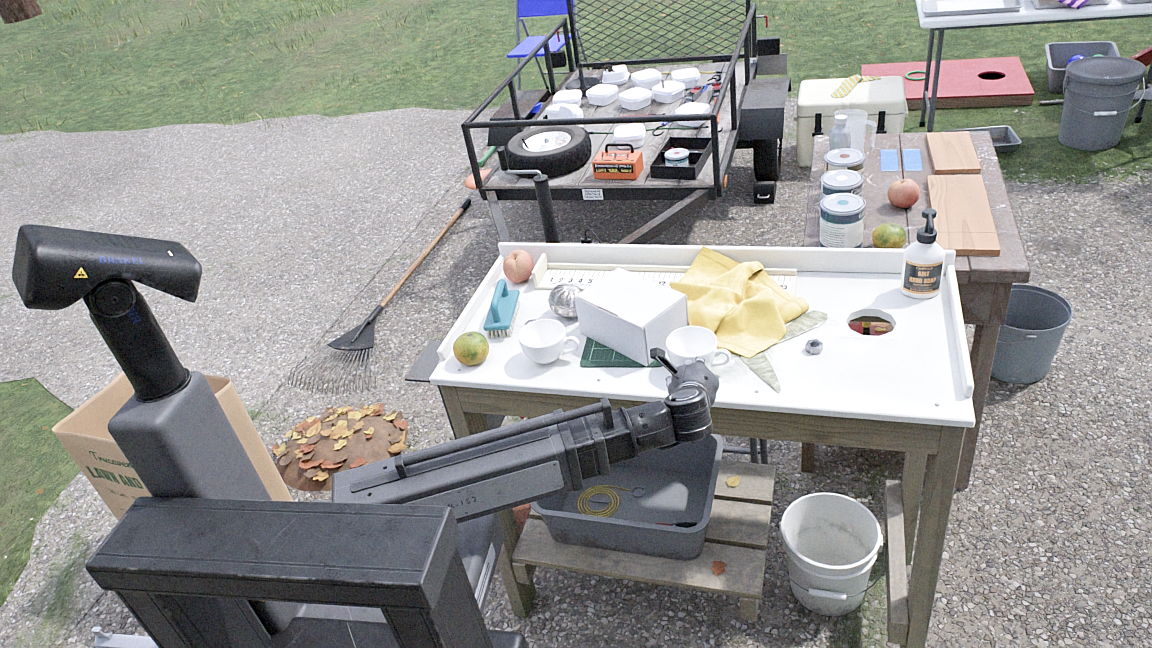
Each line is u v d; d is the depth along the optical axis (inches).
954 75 186.36
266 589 34.69
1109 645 75.71
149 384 37.61
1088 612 78.71
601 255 77.56
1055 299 104.56
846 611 82.03
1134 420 97.58
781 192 158.54
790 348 63.76
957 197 83.38
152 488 39.42
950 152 92.07
